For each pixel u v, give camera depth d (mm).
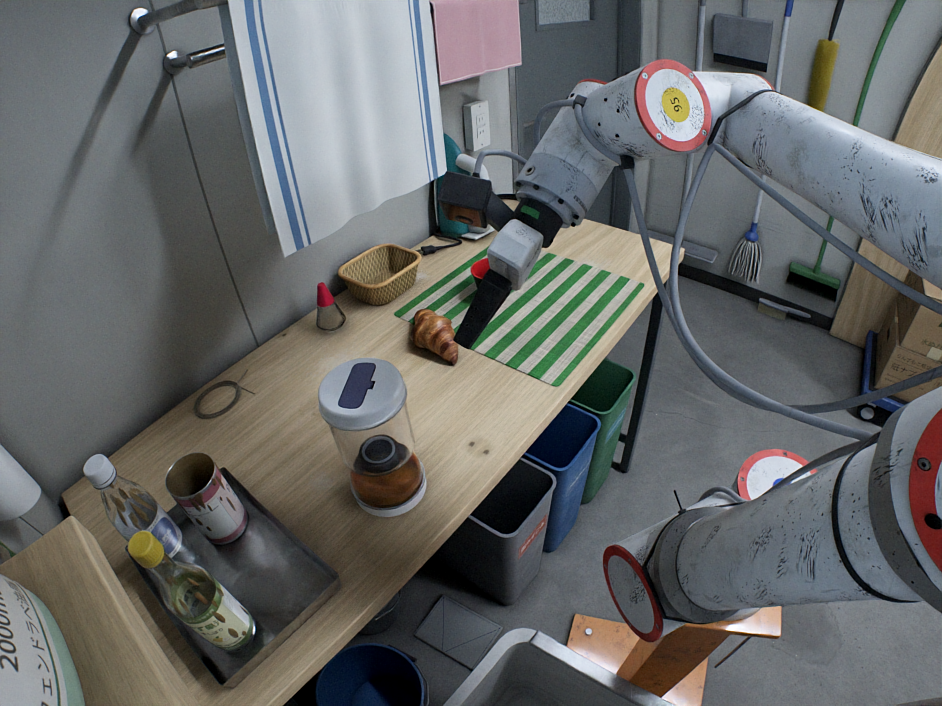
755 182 359
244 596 564
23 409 610
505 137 1376
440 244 1225
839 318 2082
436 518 654
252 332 953
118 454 752
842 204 310
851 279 1947
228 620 469
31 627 131
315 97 581
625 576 484
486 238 1234
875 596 210
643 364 1385
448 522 649
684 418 1859
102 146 590
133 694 135
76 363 667
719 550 348
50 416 650
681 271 2600
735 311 2353
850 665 1065
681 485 1630
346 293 1084
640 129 371
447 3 856
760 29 1606
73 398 678
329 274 1063
